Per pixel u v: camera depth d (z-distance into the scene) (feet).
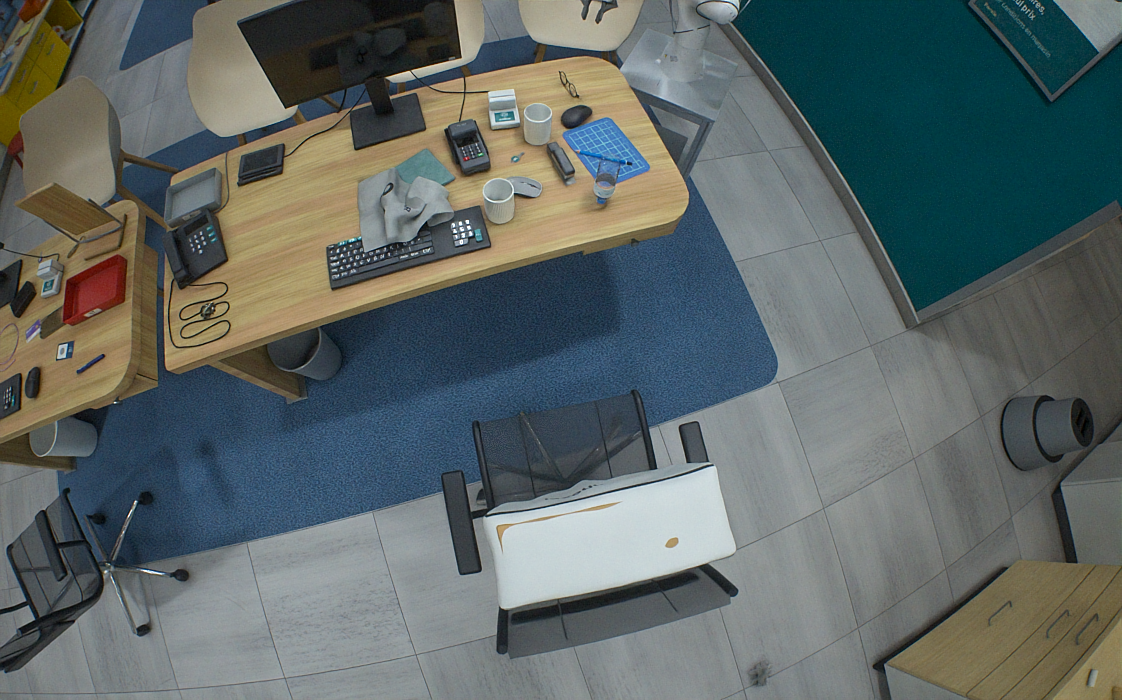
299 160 4.164
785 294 6.571
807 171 7.282
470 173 4.133
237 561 5.272
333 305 3.738
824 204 7.095
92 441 5.471
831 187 7.214
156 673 4.690
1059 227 3.541
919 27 4.334
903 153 5.516
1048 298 6.885
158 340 6.085
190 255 3.730
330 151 4.196
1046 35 2.797
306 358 6.073
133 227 3.941
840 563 5.488
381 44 3.372
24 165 4.562
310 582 5.264
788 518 5.660
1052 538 5.500
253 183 4.085
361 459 5.740
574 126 4.331
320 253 3.872
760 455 5.894
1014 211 4.086
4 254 6.496
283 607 5.145
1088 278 7.152
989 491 5.760
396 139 4.241
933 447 5.960
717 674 5.074
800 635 5.208
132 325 3.652
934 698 3.806
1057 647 3.005
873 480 5.813
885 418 6.075
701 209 6.927
